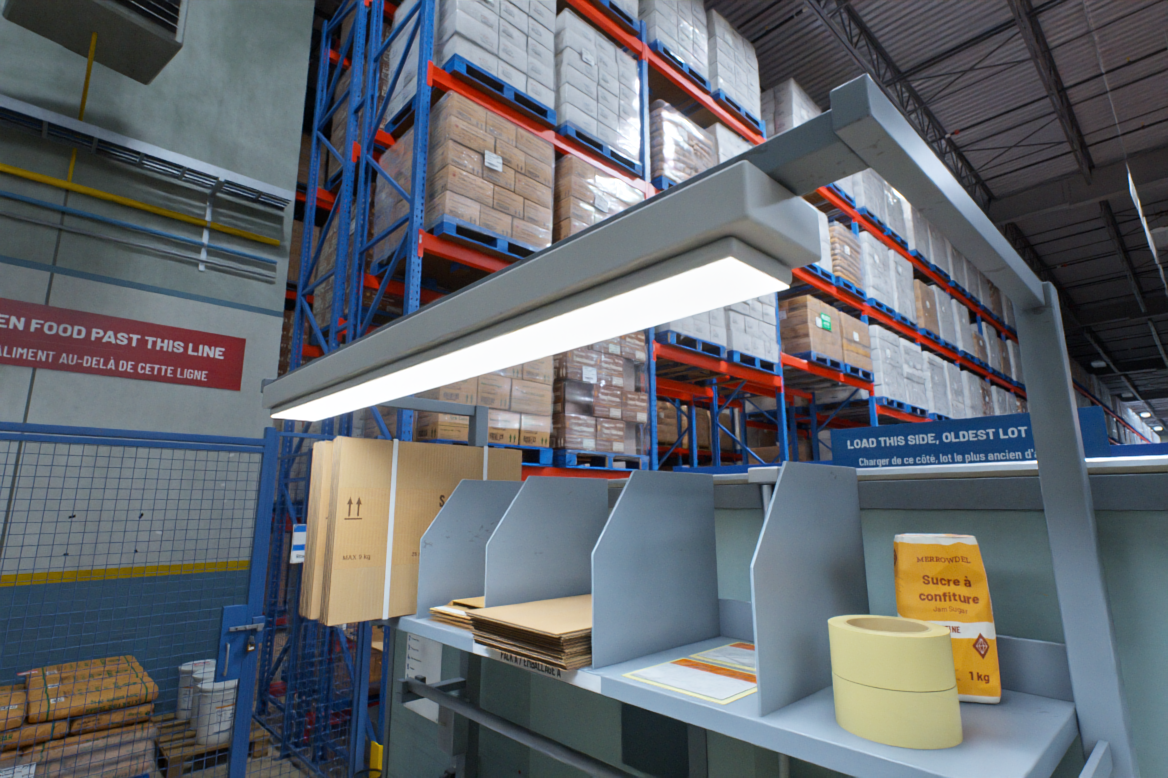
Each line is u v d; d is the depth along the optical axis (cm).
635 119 605.1
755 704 65.7
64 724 343.1
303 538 339.5
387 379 82.2
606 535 84.8
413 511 122.2
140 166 511.9
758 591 64.7
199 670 462.6
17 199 457.4
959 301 1491.6
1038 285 69.3
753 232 41.8
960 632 67.0
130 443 288.6
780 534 69.6
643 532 90.2
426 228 437.2
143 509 486.3
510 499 133.6
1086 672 64.0
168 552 493.5
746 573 104.5
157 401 503.4
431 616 113.3
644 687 72.0
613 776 89.6
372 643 398.4
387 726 187.1
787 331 830.9
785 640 67.0
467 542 124.5
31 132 465.5
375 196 541.5
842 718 58.8
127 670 410.3
